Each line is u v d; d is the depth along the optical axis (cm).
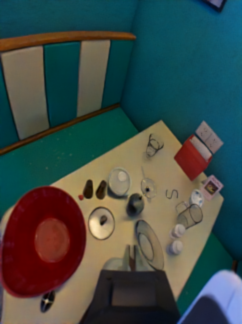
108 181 73.7
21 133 86.5
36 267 37.9
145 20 108.8
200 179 96.8
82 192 65.1
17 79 68.2
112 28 108.0
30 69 71.7
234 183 86.6
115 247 56.1
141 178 81.7
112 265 42.2
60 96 97.3
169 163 95.7
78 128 117.3
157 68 112.4
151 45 111.0
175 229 62.7
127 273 13.3
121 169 72.1
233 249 94.3
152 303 8.9
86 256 49.9
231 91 77.3
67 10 76.3
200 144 89.0
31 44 65.0
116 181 65.9
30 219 45.4
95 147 113.0
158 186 82.4
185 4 83.3
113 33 105.3
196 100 95.4
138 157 89.7
